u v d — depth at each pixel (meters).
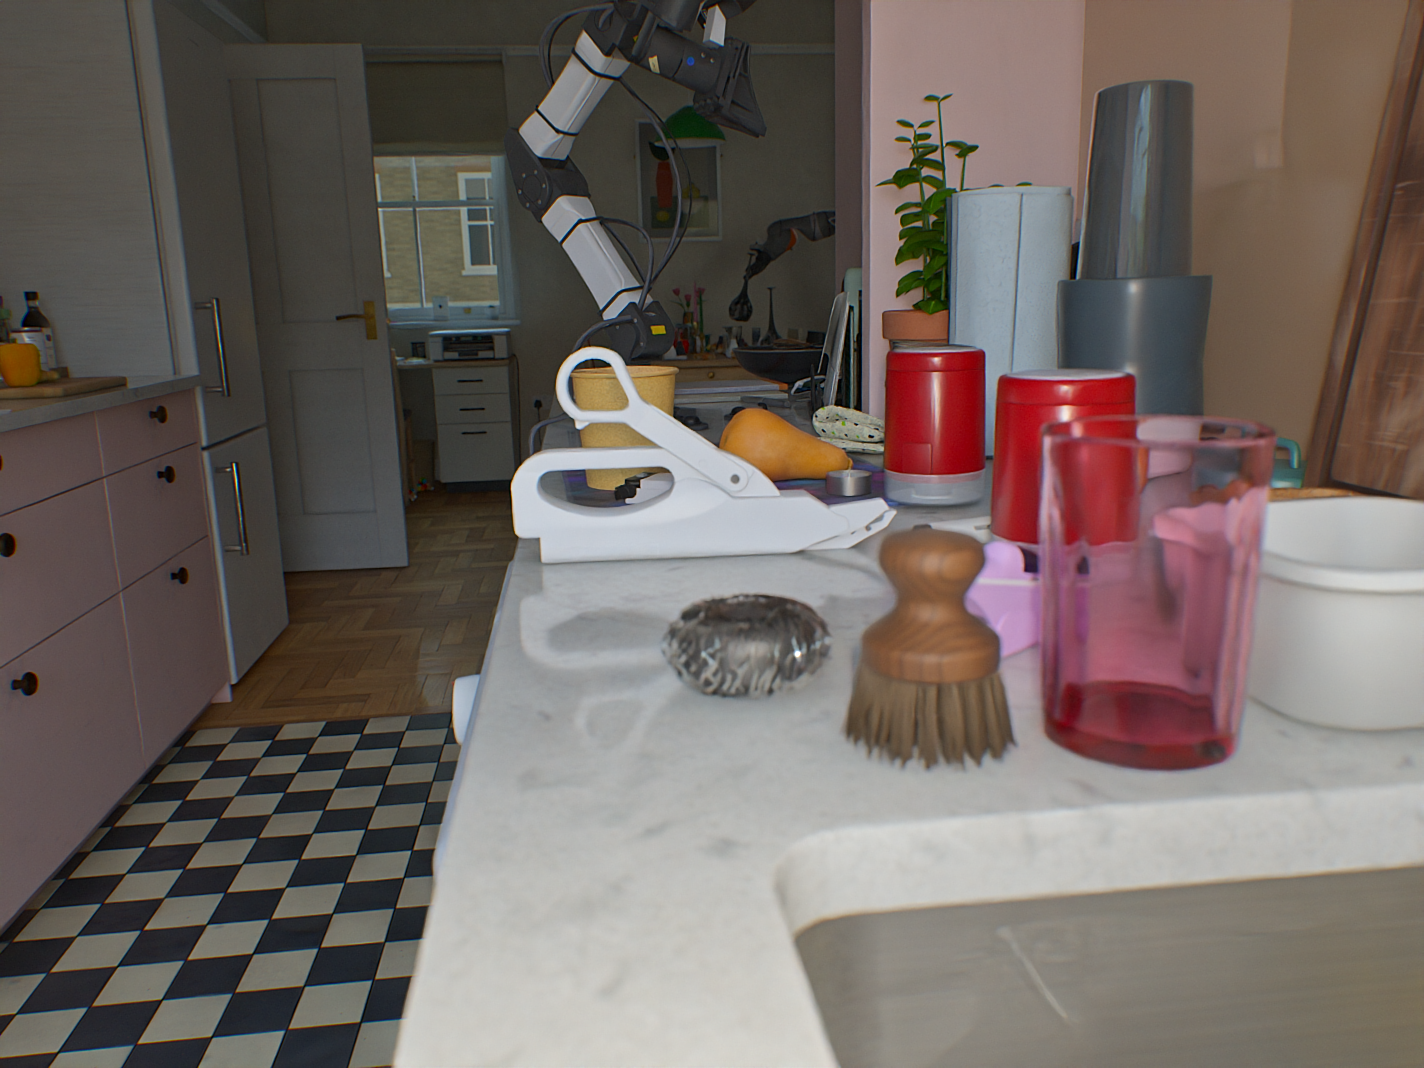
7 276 2.853
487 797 0.389
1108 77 1.262
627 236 6.683
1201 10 1.073
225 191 3.267
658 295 6.774
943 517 0.839
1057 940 0.379
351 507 4.541
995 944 0.377
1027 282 1.074
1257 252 1.004
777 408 1.657
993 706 0.408
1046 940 0.379
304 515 4.520
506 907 0.319
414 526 5.447
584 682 0.502
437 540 5.113
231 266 3.285
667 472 0.999
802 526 0.729
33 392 2.249
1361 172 0.868
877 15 1.286
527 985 0.282
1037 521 0.630
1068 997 0.384
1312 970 0.393
